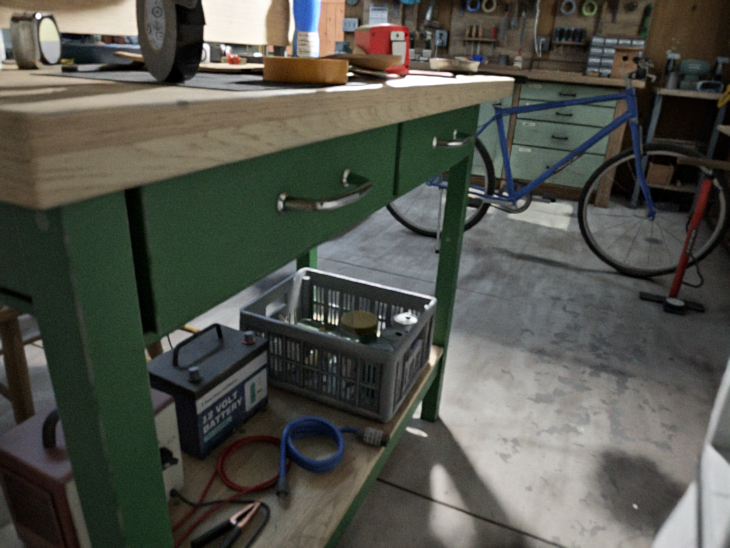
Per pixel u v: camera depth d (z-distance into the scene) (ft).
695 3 11.770
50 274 0.938
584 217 8.152
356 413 3.411
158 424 2.425
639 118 13.071
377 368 3.211
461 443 4.386
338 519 2.646
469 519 3.646
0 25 2.093
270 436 3.130
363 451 3.108
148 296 1.111
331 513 2.667
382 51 2.320
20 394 3.337
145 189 1.020
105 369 1.026
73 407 1.064
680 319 6.846
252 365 3.195
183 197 1.123
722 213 7.246
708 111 12.220
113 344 1.032
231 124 0.941
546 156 12.397
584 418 4.782
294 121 1.134
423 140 2.600
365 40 2.297
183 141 0.839
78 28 2.418
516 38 13.601
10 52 15.928
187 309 1.211
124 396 1.088
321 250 8.520
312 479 2.877
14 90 0.854
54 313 0.975
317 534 2.542
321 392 3.477
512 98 12.273
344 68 1.424
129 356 1.079
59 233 0.885
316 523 2.603
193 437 2.903
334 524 2.607
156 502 1.256
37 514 2.145
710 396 5.204
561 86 11.744
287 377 3.566
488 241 9.431
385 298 4.034
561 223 10.808
